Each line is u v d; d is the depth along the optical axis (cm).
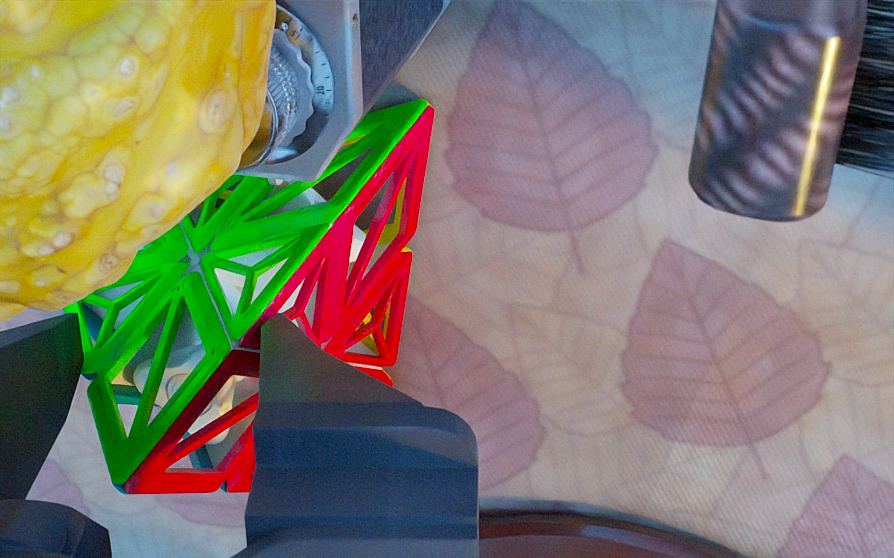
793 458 31.3
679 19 27.6
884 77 15.5
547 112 29.1
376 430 19.9
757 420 31.1
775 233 29.1
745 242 29.3
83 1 17.2
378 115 29.6
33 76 16.8
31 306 19.4
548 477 33.0
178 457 26.7
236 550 36.3
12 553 18.1
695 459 31.9
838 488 31.4
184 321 29.1
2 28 16.7
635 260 30.1
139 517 36.6
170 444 26.3
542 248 30.5
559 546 32.9
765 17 13.9
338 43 22.9
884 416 30.3
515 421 32.6
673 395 31.3
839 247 28.9
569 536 32.7
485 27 28.6
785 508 31.9
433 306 31.7
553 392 32.0
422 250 31.2
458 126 29.7
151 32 17.5
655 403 31.5
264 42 19.8
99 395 27.5
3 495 25.0
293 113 22.9
